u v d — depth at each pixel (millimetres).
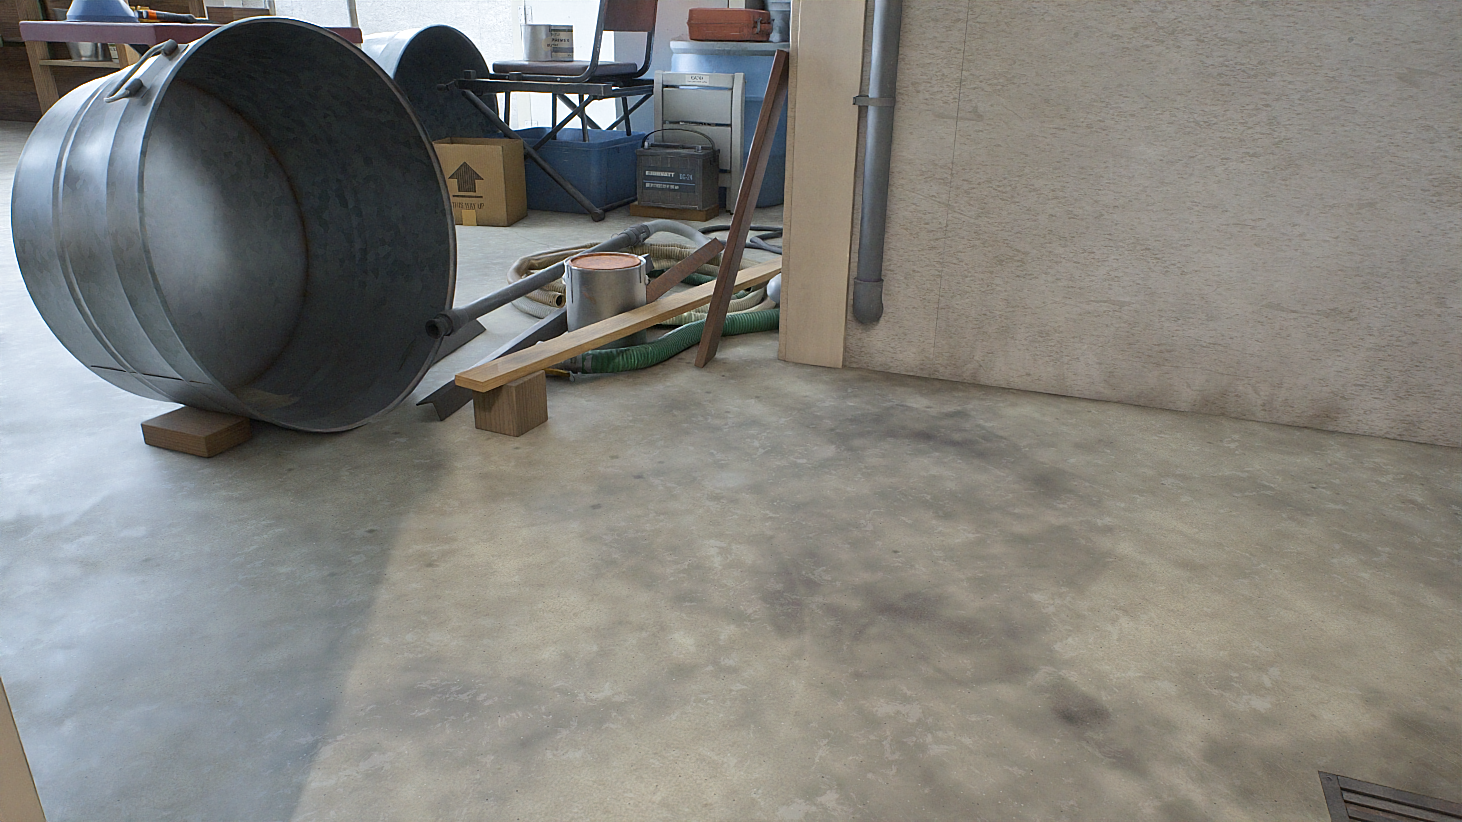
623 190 3695
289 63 1659
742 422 1694
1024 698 1002
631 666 1041
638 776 888
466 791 867
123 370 1499
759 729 951
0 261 2711
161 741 921
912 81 1751
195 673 1017
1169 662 1064
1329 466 1562
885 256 1879
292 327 1927
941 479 1491
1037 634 1110
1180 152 1638
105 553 1242
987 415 1745
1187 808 863
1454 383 1613
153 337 1373
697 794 868
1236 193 1630
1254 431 1696
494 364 1619
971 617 1140
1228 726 967
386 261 1914
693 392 1830
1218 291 1691
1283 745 943
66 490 1406
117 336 1417
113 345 1438
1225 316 1701
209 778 877
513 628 1103
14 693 983
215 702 975
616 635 1093
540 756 910
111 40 2288
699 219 3458
